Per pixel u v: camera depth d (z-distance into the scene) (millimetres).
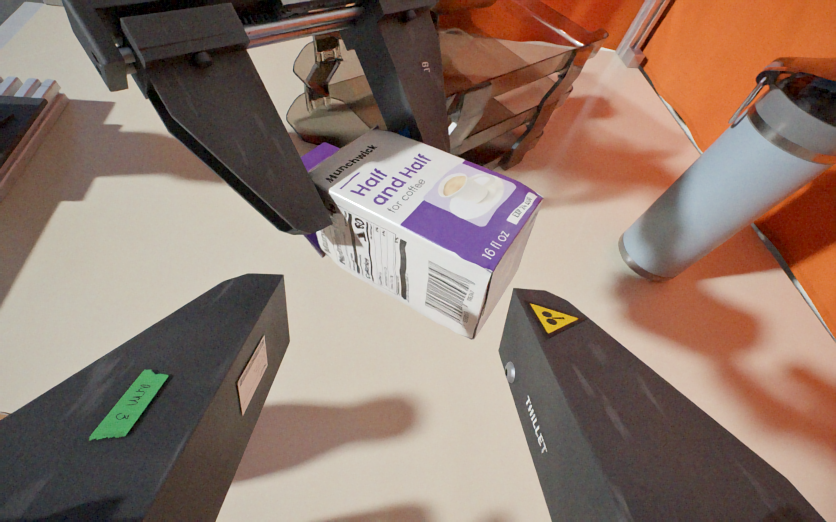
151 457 58
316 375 343
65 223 388
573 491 70
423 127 185
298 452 308
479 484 315
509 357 112
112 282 362
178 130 144
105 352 327
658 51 741
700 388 396
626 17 755
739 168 330
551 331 94
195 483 64
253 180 139
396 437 325
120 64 118
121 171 435
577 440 70
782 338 449
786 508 60
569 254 470
